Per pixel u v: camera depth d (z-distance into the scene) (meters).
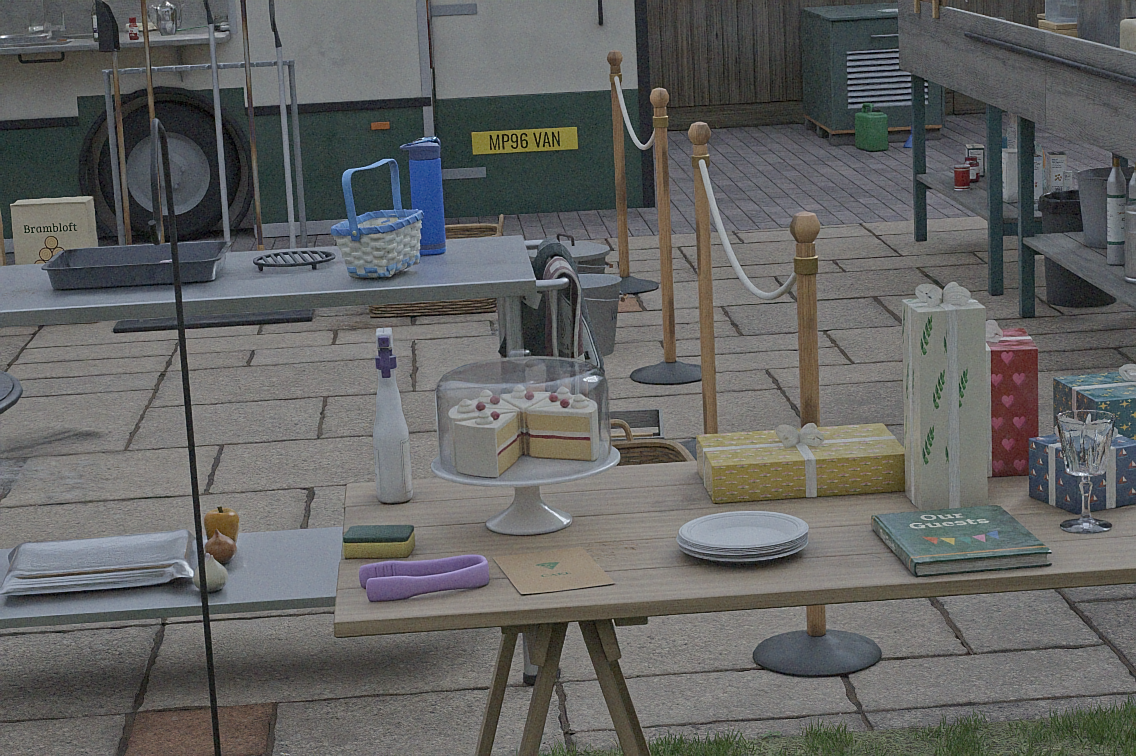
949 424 3.418
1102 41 7.903
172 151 11.455
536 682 3.205
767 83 15.203
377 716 4.881
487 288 4.811
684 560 3.267
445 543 3.408
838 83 13.914
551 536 3.417
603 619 3.103
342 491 6.686
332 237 11.441
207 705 5.002
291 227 9.414
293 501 6.607
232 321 9.263
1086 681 4.877
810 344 4.943
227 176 11.464
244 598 4.968
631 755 3.209
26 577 5.030
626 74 11.539
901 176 12.574
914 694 4.853
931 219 11.061
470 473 3.383
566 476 3.354
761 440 3.670
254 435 7.419
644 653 5.185
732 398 7.601
